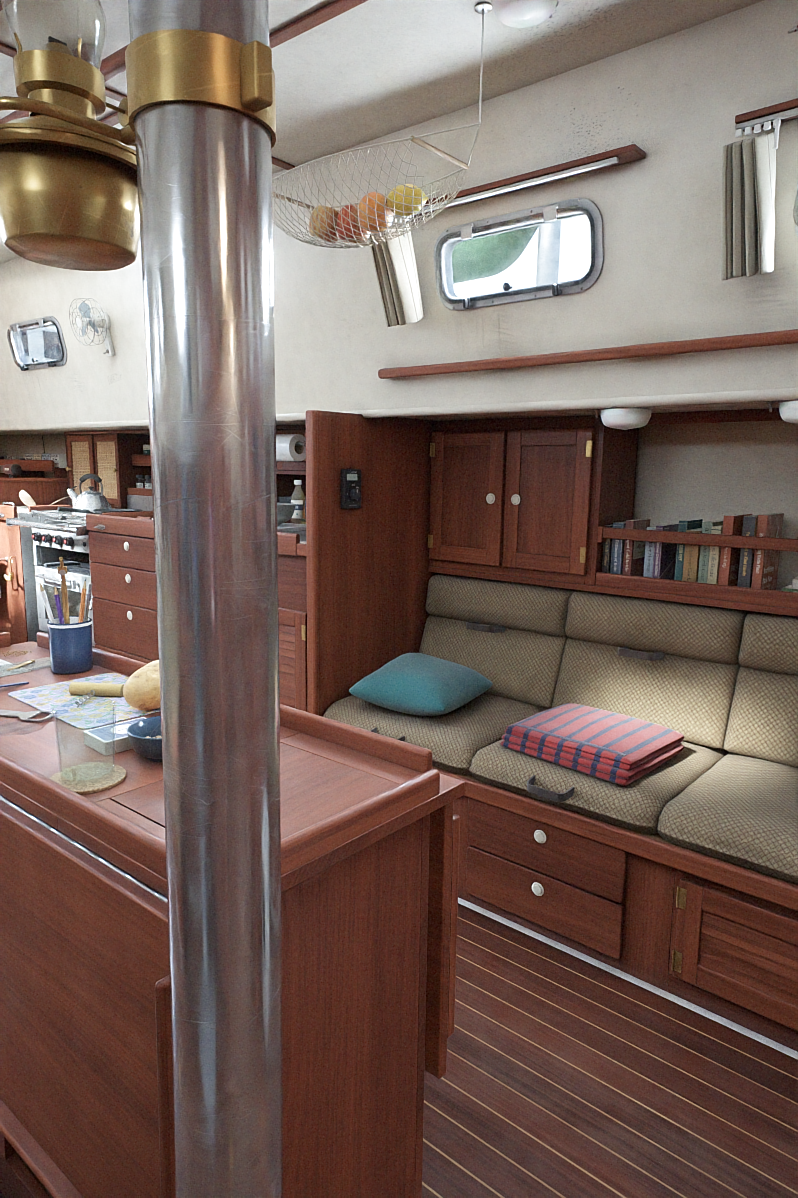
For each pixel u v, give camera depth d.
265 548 0.476
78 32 1.556
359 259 2.164
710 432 2.280
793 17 1.406
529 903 1.905
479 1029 1.595
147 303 0.447
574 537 2.288
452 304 2.012
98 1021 0.816
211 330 0.436
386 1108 0.962
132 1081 0.782
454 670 2.281
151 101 0.417
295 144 2.057
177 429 0.447
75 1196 0.889
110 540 2.950
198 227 0.426
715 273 1.607
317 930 0.824
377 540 2.454
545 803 1.854
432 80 1.712
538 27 1.508
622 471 2.333
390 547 2.507
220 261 0.432
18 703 1.266
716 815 1.648
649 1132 1.362
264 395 0.462
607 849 1.749
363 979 0.896
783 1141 1.353
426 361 2.127
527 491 2.376
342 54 1.612
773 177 1.427
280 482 3.163
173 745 0.485
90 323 2.960
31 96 0.527
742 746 1.969
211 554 0.457
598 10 1.453
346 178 2.108
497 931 1.926
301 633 2.321
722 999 1.640
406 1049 0.980
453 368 2.017
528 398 1.965
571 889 1.823
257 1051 0.524
